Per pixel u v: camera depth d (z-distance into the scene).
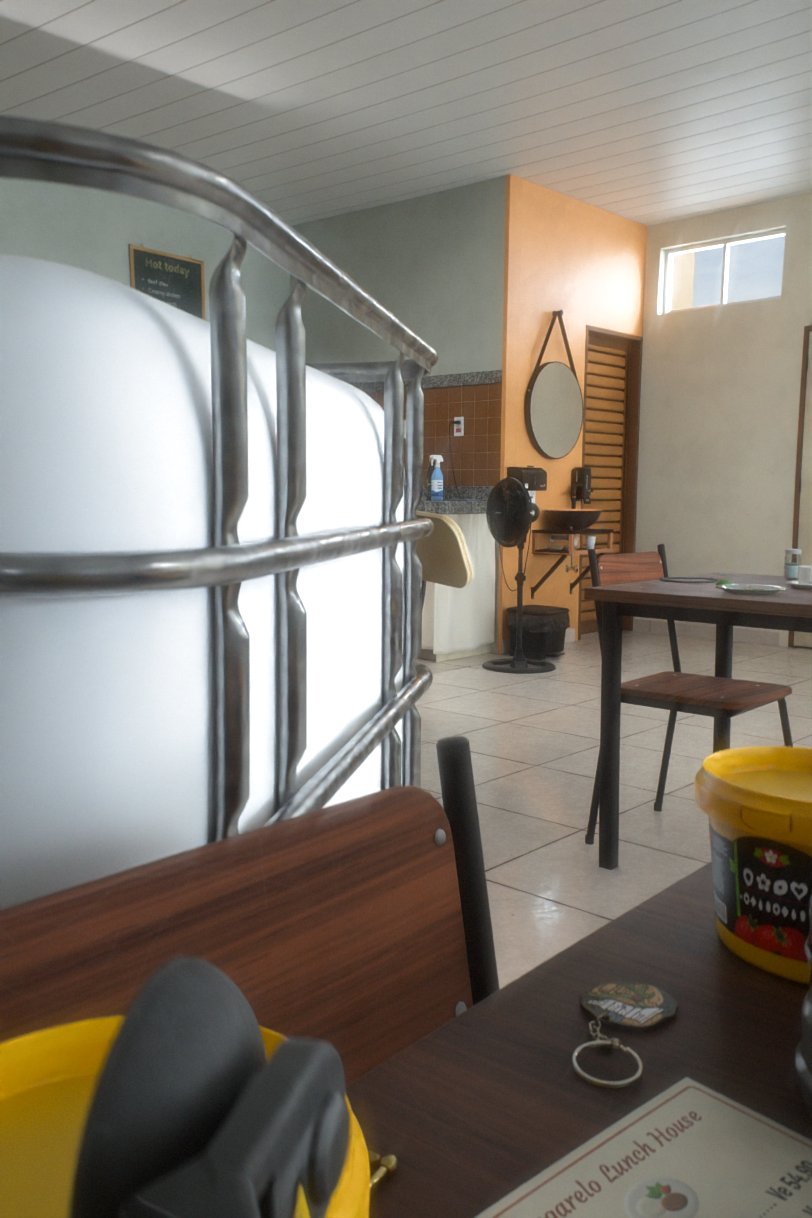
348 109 5.333
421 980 0.629
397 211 6.947
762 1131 0.432
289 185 6.616
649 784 3.698
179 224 6.924
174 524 0.684
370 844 0.609
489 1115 0.439
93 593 0.608
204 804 0.730
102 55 4.791
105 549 0.647
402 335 1.192
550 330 6.715
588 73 4.891
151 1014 0.137
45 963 0.464
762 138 5.795
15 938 0.455
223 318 0.701
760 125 5.598
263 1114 0.128
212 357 0.708
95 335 0.657
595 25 4.420
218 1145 0.122
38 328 0.641
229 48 4.666
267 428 0.851
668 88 5.080
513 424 6.542
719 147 5.921
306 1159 0.135
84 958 0.476
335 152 5.979
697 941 0.606
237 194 0.660
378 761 1.292
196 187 0.629
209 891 0.526
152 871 0.505
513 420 6.539
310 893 0.573
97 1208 0.127
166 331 0.716
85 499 0.638
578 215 6.911
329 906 0.582
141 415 0.663
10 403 0.625
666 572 3.320
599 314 7.185
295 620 0.863
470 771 0.674
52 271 0.688
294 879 0.566
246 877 0.543
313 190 6.712
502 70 4.852
